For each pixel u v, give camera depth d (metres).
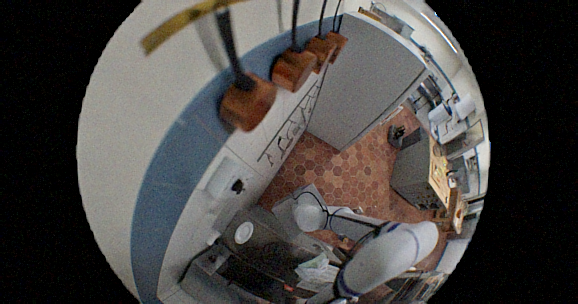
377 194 1.689
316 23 0.304
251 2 0.109
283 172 1.807
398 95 0.628
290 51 0.264
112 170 0.058
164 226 0.200
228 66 0.190
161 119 0.130
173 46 0.080
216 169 0.342
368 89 0.788
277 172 1.731
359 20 0.371
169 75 0.105
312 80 0.739
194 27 0.083
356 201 1.671
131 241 0.080
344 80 0.867
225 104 0.213
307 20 0.266
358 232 0.373
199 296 0.291
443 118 1.672
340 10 0.360
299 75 0.283
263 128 0.513
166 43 0.068
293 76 0.289
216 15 0.073
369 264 0.137
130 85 0.055
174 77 0.114
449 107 1.281
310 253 0.729
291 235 0.873
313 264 0.688
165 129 0.145
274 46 0.251
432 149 0.978
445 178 0.835
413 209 1.543
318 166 1.833
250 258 0.710
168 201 0.201
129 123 0.077
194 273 0.358
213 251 0.580
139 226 0.115
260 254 0.724
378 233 0.270
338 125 1.408
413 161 1.319
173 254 0.257
